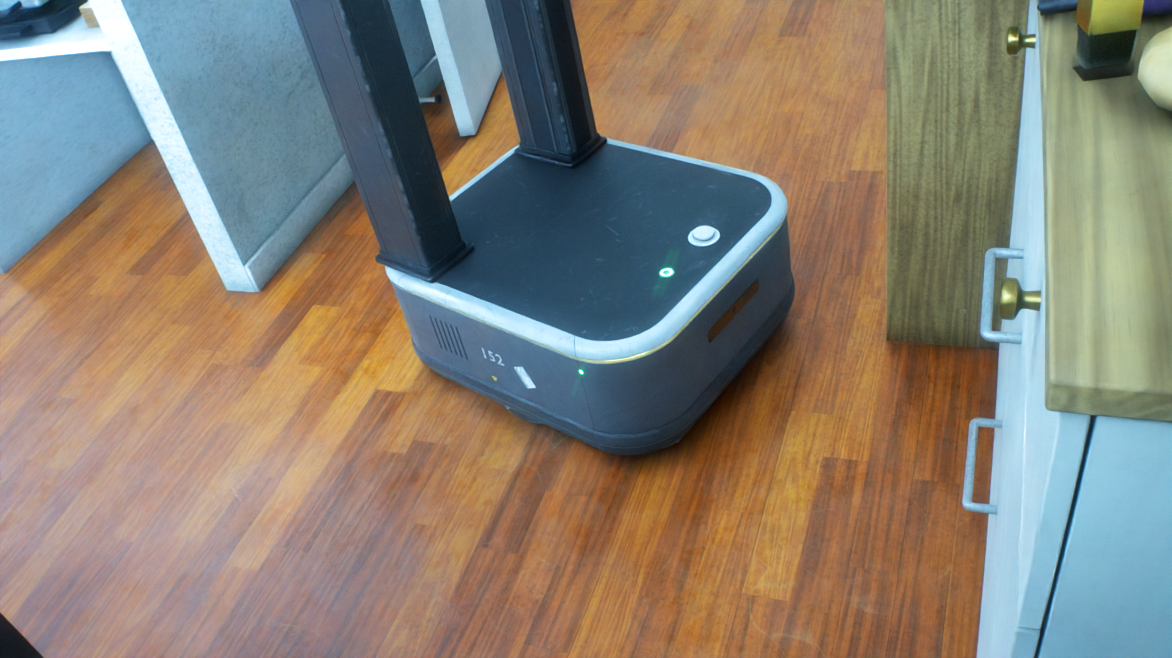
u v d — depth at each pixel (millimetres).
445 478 1584
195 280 2189
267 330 1987
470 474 1581
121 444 1804
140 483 1711
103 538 1624
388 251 1602
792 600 1295
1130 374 454
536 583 1396
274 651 1387
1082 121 621
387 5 1331
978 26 1231
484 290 1510
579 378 1410
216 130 1943
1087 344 474
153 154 2762
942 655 1190
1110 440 480
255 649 1395
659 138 2257
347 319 1961
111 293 2225
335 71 1376
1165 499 493
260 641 1404
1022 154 1130
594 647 1300
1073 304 497
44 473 1783
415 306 1600
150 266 2280
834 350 1634
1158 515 502
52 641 1470
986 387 1506
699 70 2477
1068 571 554
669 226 1544
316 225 2262
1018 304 677
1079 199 561
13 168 2408
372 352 1865
